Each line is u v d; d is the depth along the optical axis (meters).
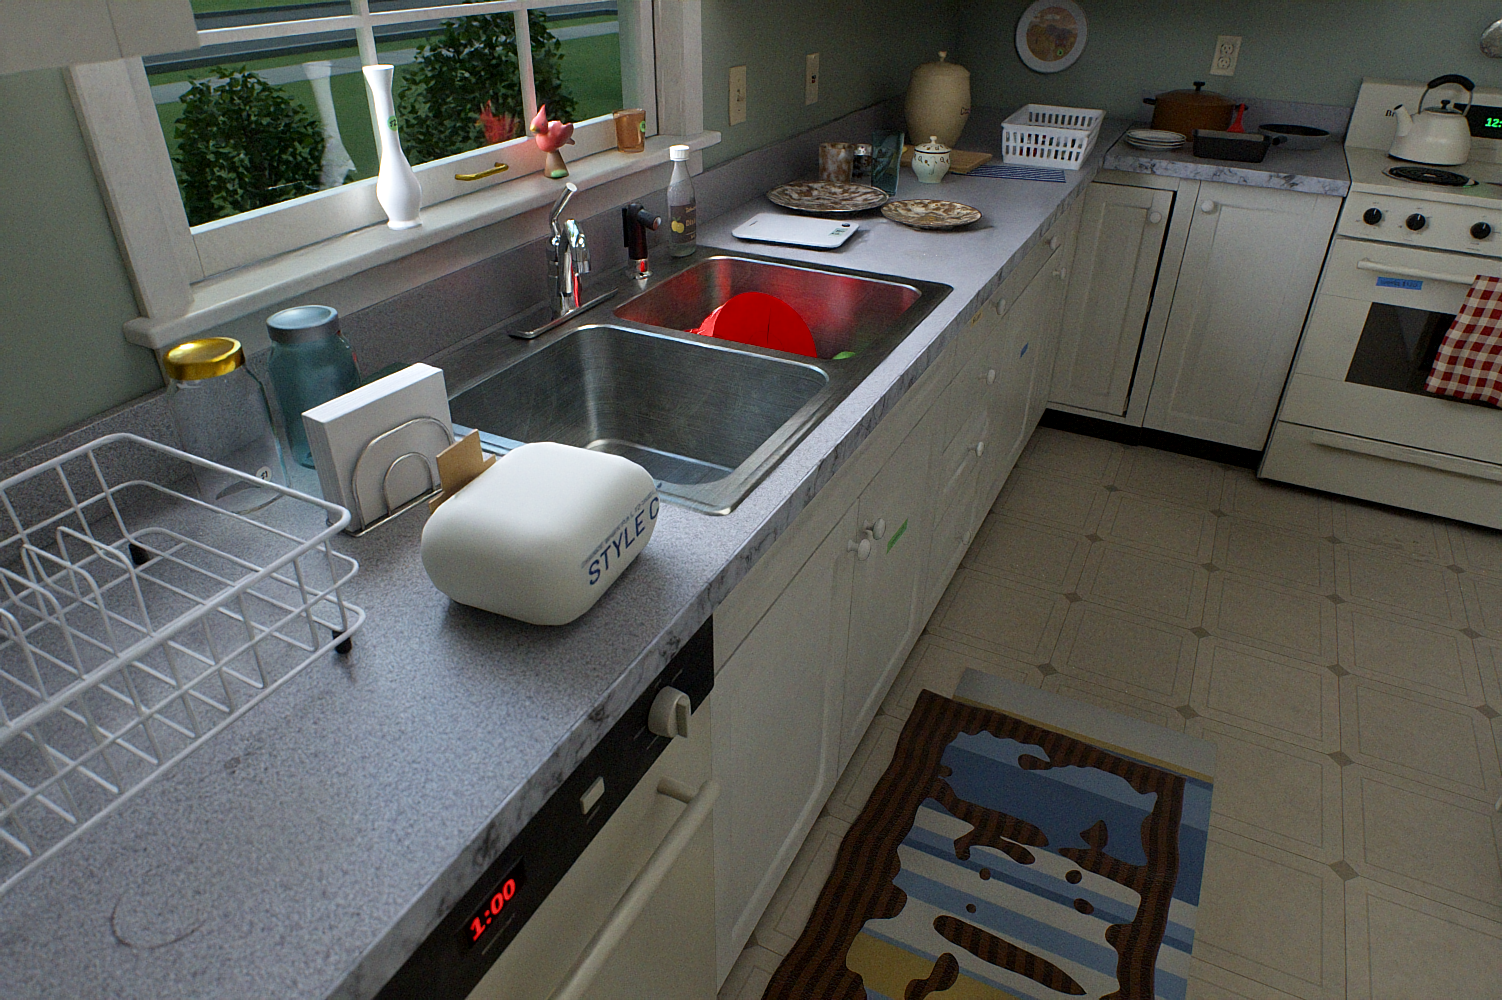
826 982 1.492
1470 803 1.802
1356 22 2.696
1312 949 1.541
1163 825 1.752
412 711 0.735
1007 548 2.557
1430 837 1.734
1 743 0.537
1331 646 2.209
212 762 0.687
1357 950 1.538
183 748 0.698
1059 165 2.430
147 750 0.696
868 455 1.402
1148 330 2.812
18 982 0.537
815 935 1.559
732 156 2.026
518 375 1.331
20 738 0.703
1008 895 1.629
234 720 0.694
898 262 1.726
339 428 0.894
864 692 1.742
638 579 0.886
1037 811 1.786
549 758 0.697
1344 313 2.497
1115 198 2.682
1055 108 2.679
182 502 0.999
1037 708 2.024
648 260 1.629
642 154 1.673
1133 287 2.775
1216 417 2.845
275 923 0.575
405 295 1.271
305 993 0.537
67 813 0.616
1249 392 2.766
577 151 1.630
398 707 0.738
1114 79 3.063
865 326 1.676
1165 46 2.952
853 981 1.493
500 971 0.764
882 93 2.725
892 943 1.550
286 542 0.935
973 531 2.381
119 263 0.941
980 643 2.218
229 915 0.579
